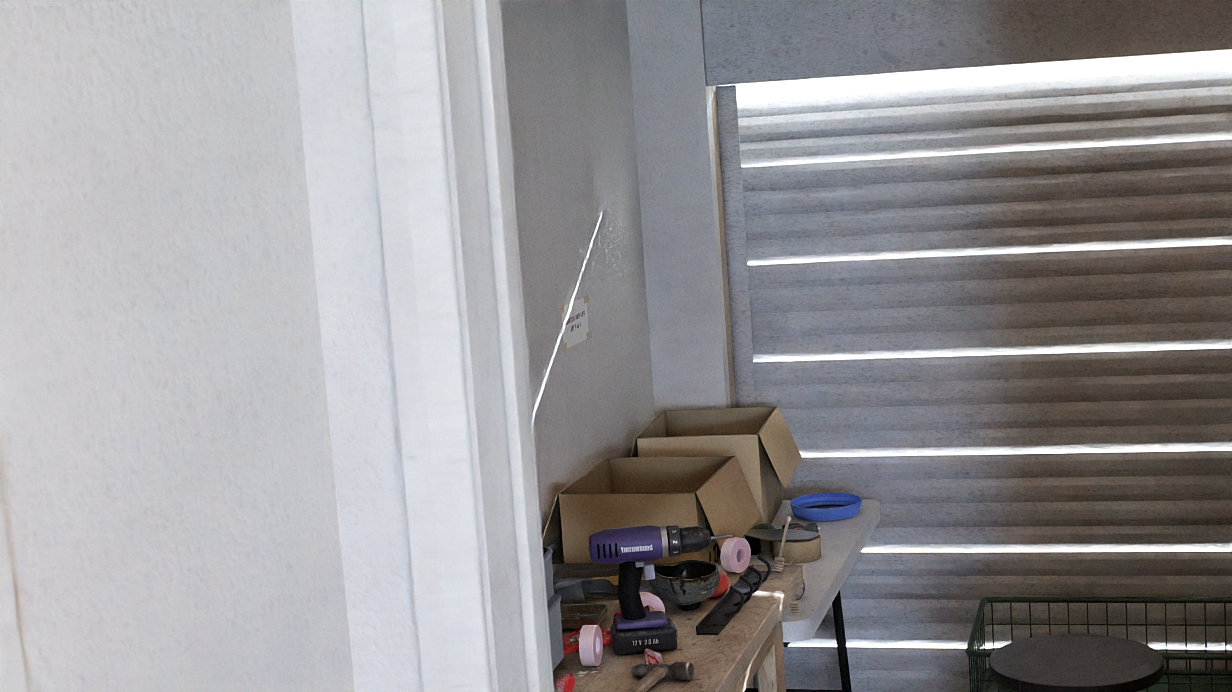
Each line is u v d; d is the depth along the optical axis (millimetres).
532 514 1576
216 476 1331
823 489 5010
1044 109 4733
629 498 3806
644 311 4893
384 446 1508
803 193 4933
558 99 4228
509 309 1536
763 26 4724
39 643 1111
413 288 1461
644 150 4860
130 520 1216
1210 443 4718
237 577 1357
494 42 1520
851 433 4980
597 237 4495
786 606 3457
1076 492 4822
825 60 4693
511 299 1541
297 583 1452
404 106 1441
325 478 1507
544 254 4095
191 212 1308
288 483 1442
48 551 1124
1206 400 4709
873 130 4866
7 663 1051
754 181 4963
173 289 1280
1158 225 4692
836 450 4995
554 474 4115
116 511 1200
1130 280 4721
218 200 1347
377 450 1510
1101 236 4733
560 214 4216
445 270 1458
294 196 1468
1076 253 4752
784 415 5020
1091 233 4739
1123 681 3273
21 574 1096
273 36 1440
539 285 4055
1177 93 4640
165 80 1278
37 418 1117
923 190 4842
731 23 4746
